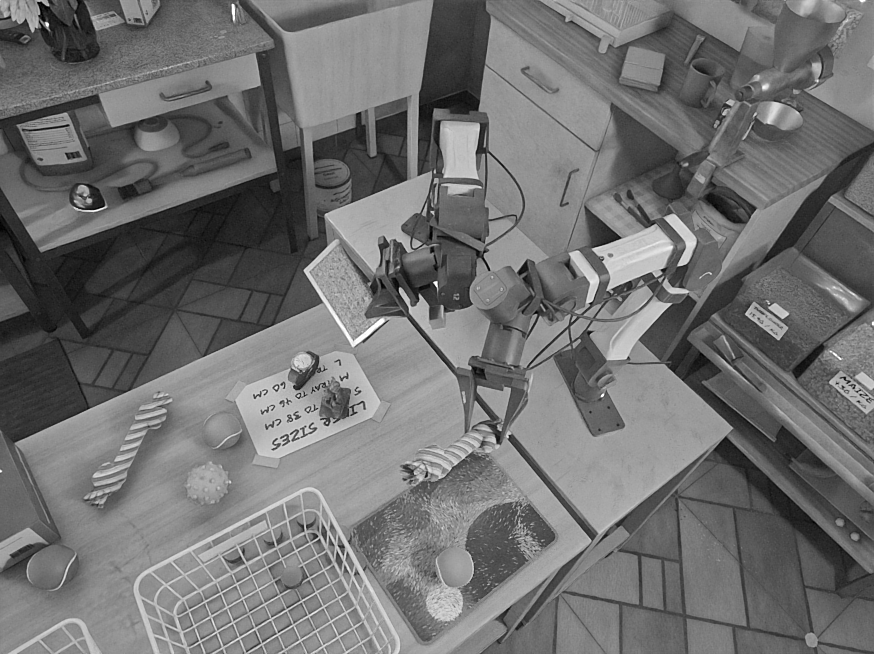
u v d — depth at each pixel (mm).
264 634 937
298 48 1857
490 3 1979
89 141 2131
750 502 1978
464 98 3160
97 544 997
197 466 1027
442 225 905
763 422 1880
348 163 2821
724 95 1753
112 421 1126
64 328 2171
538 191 2218
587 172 1975
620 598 1770
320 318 1301
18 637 911
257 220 2560
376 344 1272
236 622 944
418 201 1564
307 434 1138
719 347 1708
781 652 1718
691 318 1907
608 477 1151
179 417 1141
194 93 1734
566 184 2023
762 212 1561
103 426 1119
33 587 952
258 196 2646
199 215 2551
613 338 1091
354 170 2795
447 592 991
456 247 929
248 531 920
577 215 2128
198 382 1187
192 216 2545
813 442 1555
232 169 2102
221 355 1228
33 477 1049
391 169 2819
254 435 1129
